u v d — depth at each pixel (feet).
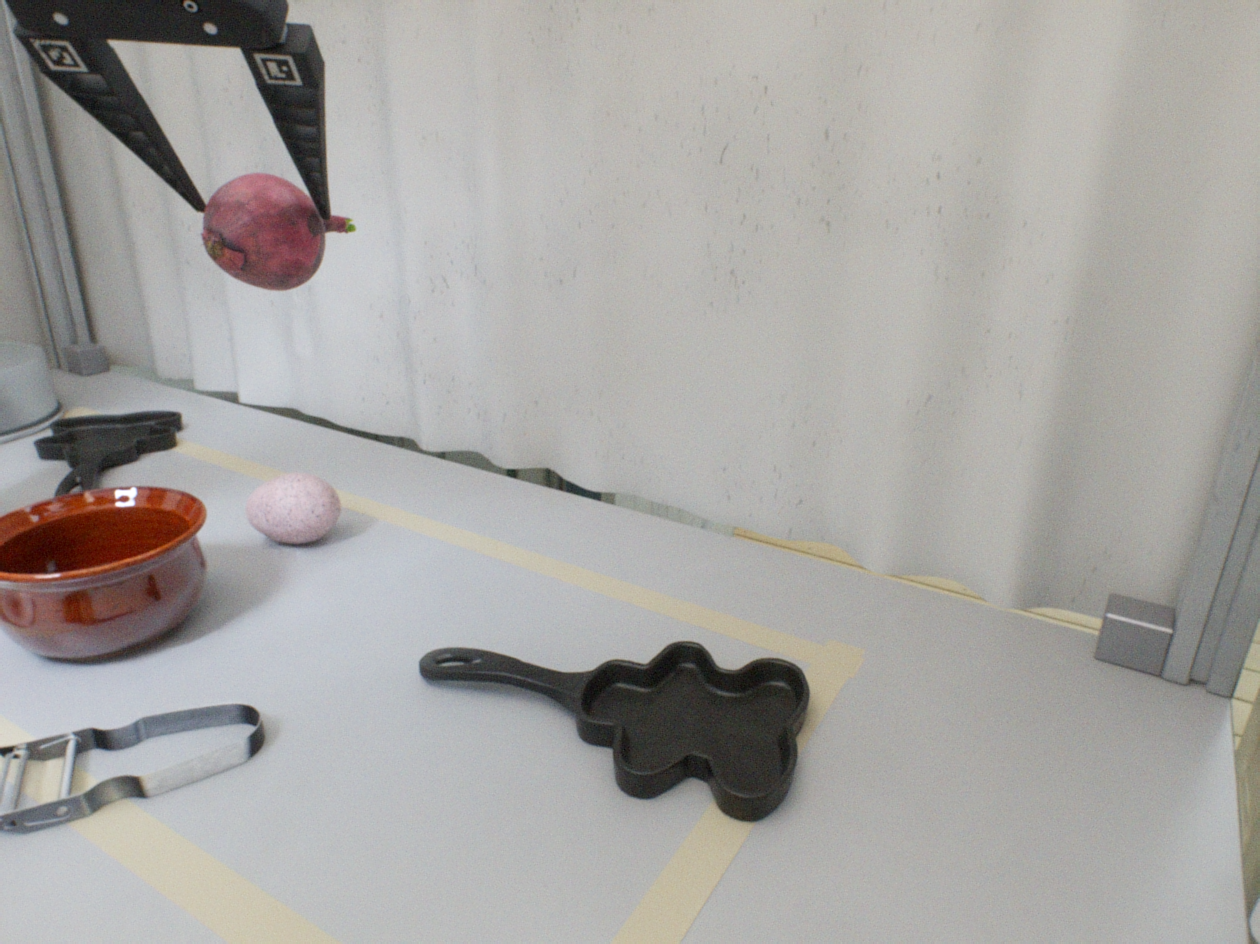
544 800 1.496
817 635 2.002
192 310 3.564
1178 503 1.892
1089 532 2.044
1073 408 1.949
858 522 2.324
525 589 2.171
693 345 2.439
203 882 1.320
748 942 1.244
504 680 1.731
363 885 1.322
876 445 2.215
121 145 3.482
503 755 1.600
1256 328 1.713
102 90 1.462
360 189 2.898
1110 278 1.843
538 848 1.397
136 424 3.206
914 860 1.390
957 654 1.941
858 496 2.313
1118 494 1.988
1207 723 1.731
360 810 1.465
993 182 1.916
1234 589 1.765
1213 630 1.809
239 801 1.479
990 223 1.947
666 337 2.498
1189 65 1.678
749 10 2.051
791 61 2.034
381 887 1.319
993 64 1.833
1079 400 1.942
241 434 3.185
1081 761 1.618
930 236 1.987
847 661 1.904
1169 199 1.763
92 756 1.574
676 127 2.288
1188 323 1.810
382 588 2.161
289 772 1.547
